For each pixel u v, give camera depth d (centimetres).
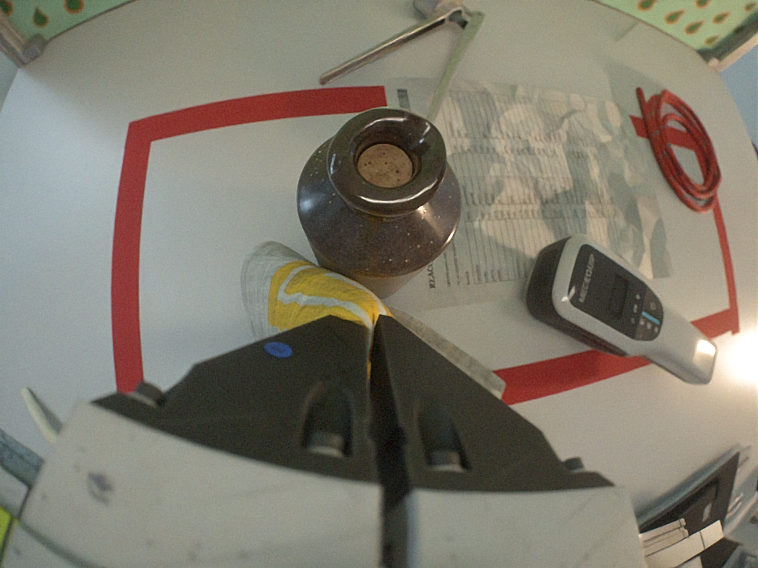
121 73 26.1
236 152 25.9
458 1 27.0
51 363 21.7
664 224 29.2
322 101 27.1
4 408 20.0
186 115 26.0
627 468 25.2
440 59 29.0
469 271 26.2
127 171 24.8
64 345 22.2
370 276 13.6
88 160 24.6
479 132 28.0
